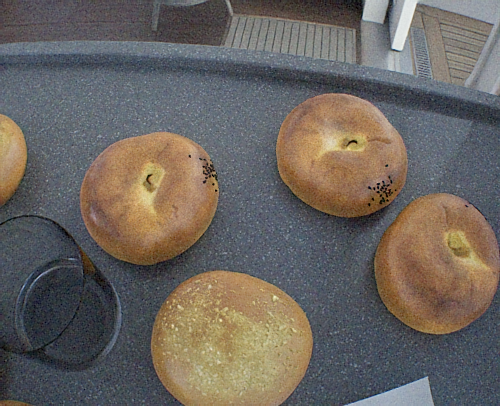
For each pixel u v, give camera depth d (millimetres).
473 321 303
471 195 353
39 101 407
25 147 347
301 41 1712
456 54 1703
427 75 1638
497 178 360
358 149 326
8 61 435
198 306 261
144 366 295
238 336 249
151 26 1772
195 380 242
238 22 1772
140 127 387
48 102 405
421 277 277
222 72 415
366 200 318
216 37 1727
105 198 306
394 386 284
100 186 310
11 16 1890
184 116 392
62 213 350
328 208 331
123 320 310
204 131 384
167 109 396
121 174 315
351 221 344
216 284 271
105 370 293
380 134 327
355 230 340
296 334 259
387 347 298
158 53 409
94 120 393
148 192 313
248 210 349
